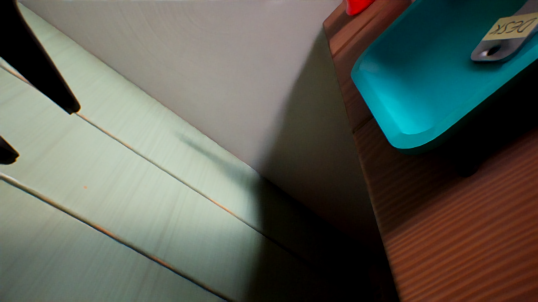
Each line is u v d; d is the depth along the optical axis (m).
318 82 0.508
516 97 0.134
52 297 0.275
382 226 0.161
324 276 0.530
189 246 0.394
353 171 0.585
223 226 0.450
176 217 0.407
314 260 0.537
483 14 0.192
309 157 0.573
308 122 0.541
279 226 0.532
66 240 0.308
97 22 0.473
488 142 0.144
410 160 0.173
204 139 0.543
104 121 0.427
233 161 0.559
